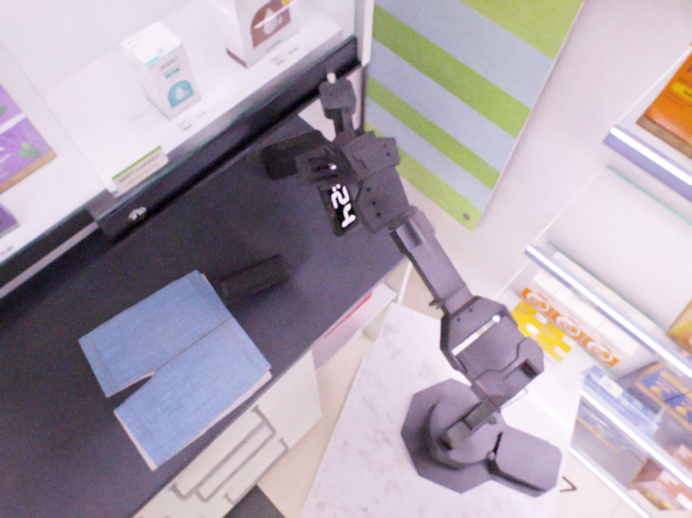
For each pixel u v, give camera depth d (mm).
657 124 612
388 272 1022
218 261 1030
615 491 1317
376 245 1046
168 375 928
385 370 1104
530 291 1147
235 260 1031
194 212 1077
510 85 1008
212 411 902
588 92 919
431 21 1049
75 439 887
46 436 889
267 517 1646
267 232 1058
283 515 1650
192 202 1088
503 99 1045
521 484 1002
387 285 1423
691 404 1017
